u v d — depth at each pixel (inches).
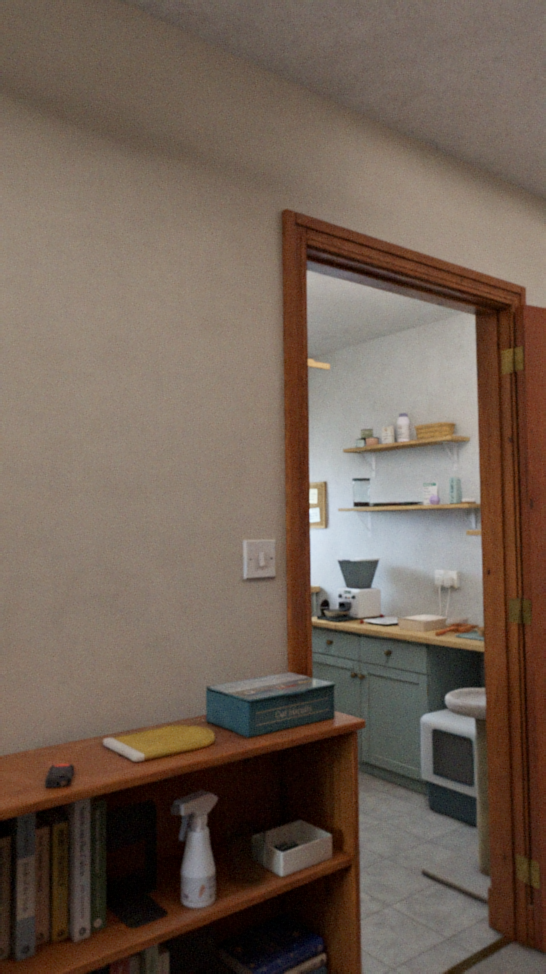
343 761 58.85
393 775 143.49
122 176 59.61
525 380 89.65
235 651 64.04
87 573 56.02
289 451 68.01
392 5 61.17
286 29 63.98
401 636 139.61
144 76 61.36
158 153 61.81
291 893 63.58
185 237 63.04
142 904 50.70
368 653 148.06
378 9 61.62
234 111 67.01
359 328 162.50
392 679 143.11
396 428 165.77
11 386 53.18
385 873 106.56
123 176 59.66
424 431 152.12
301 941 59.17
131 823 51.98
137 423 59.30
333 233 72.88
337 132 75.05
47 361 54.94
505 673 90.50
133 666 57.99
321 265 75.13
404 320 156.51
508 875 89.47
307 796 62.23
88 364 56.95
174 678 60.19
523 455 89.75
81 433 56.30
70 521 55.40
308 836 59.74
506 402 91.85
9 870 45.10
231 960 57.49
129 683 57.70
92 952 45.17
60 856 46.85
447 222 85.42
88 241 57.48
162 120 62.22
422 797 135.83
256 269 67.64
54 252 55.71
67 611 54.90
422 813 128.37
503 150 85.29
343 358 180.25
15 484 53.00
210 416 63.69
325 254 73.24
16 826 44.80
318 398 187.30
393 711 142.70
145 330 60.19
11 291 53.54
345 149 75.64
